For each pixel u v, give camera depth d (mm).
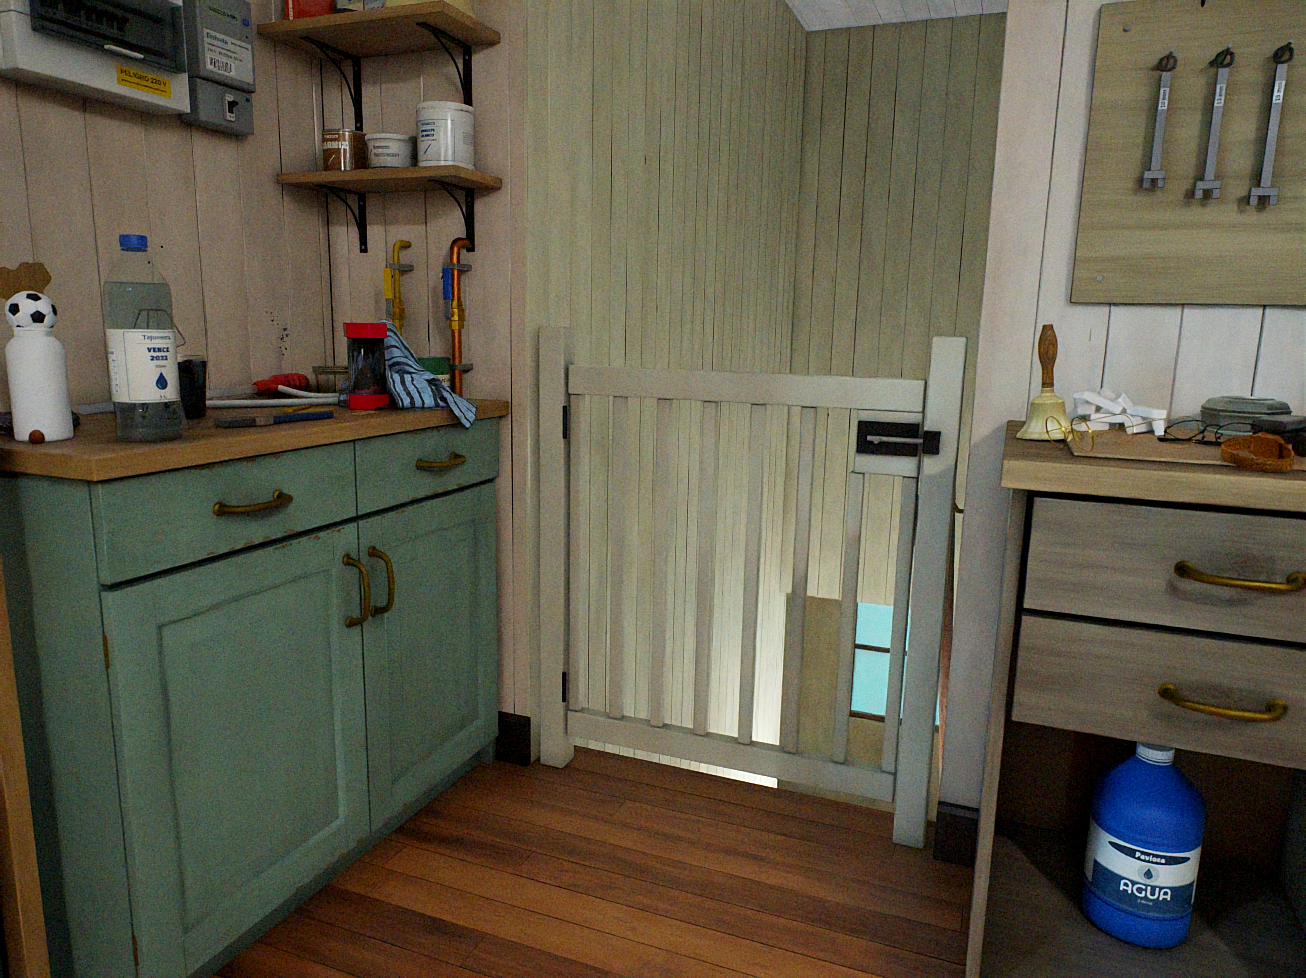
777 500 4116
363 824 1623
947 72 3677
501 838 1774
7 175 1393
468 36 1767
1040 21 1454
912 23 3694
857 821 1864
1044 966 1281
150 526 1162
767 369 3744
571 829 1811
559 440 1914
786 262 3879
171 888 1244
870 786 1794
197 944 1295
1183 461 1067
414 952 1450
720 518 3306
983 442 1594
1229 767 1509
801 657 1813
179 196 1677
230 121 1707
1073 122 1460
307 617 1447
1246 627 1021
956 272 3789
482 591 1930
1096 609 1076
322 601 1482
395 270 1930
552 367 1892
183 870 1269
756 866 1701
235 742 1330
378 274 2010
